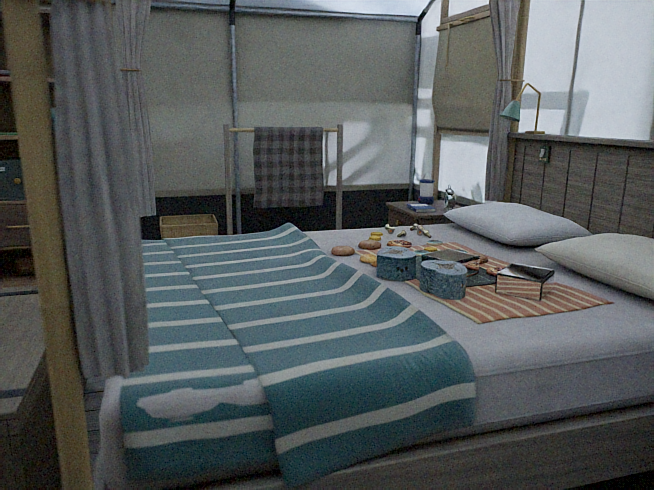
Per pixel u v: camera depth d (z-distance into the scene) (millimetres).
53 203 883
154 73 3616
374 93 4082
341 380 1194
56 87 852
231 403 1128
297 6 3771
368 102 4088
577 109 2588
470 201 3551
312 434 1178
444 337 1362
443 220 3117
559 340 1393
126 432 1051
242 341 1357
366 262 2081
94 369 966
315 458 1184
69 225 898
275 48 3811
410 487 1266
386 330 1432
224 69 3741
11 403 1277
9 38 812
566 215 2558
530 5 2874
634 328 1475
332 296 1693
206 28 3657
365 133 4140
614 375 1420
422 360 1267
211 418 1110
